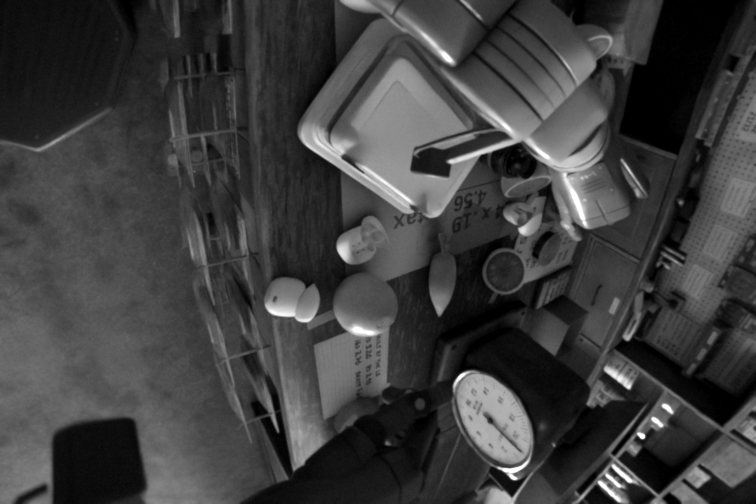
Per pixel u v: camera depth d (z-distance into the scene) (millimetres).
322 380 592
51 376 1213
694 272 1556
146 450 1631
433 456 236
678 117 1468
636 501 2033
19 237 970
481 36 169
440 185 441
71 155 965
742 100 1231
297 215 435
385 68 329
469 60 177
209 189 1252
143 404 1510
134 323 1331
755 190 1262
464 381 736
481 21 162
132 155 1076
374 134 356
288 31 330
